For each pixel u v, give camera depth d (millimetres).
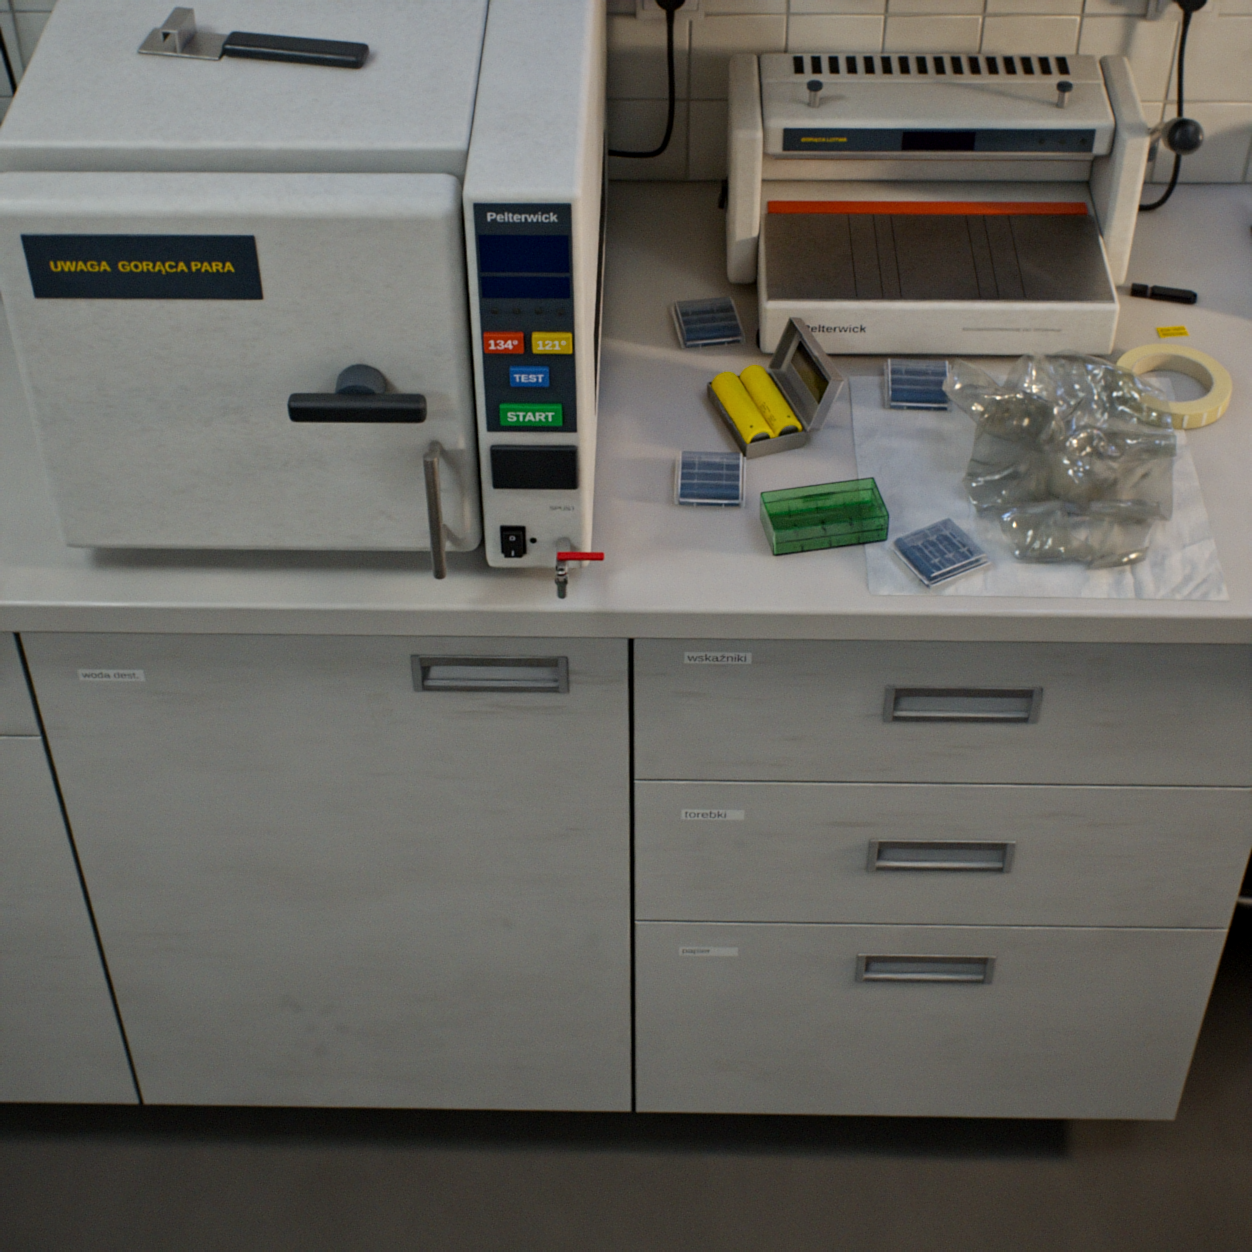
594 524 1948
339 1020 2318
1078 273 2101
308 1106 2546
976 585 1882
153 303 1701
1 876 2172
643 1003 2285
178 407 1769
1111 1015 2279
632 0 2224
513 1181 2469
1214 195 2336
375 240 1657
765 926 2195
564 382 1741
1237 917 2679
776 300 2075
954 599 1870
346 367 1738
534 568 1905
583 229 1661
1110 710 1976
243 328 1715
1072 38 2240
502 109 1712
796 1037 2318
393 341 1720
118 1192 2464
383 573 1902
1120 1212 2432
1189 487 1976
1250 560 1903
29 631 1902
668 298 2205
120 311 1707
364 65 1766
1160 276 2225
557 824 2099
